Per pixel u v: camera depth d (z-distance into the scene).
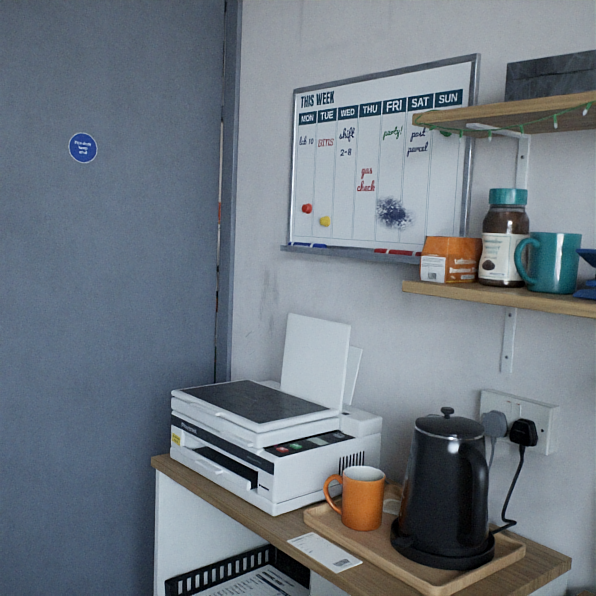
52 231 1.692
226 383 1.609
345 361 1.469
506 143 1.249
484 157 1.287
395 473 1.498
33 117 1.632
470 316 1.326
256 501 1.294
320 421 1.396
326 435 1.393
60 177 1.689
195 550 1.644
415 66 1.391
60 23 1.647
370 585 1.041
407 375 1.459
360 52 1.530
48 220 1.683
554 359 1.192
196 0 1.872
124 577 1.936
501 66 1.251
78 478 1.812
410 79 1.406
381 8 1.475
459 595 1.023
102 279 1.791
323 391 1.513
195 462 1.403
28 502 1.733
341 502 1.309
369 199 1.511
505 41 1.242
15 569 1.731
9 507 1.703
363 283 1.552
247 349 1.922
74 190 1.716
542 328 1.207
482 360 1.309
